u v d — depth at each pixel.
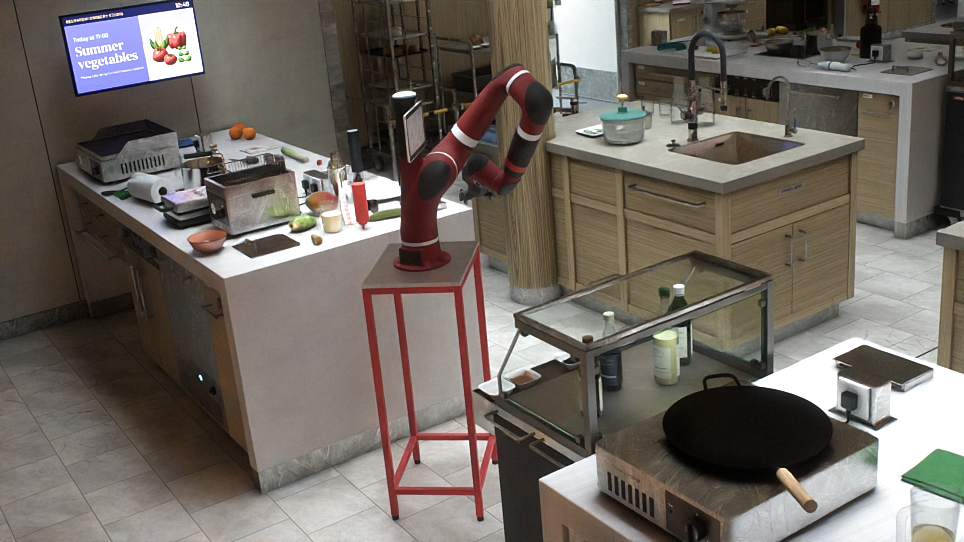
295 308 4.167
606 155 5.209
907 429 2.503
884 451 2.423
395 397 4.527
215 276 4.053
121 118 6.229
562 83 9.084
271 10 6.580
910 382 2.675
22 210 6.044
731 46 7.686
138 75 6.027
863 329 5.195
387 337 4.435
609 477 2.311
